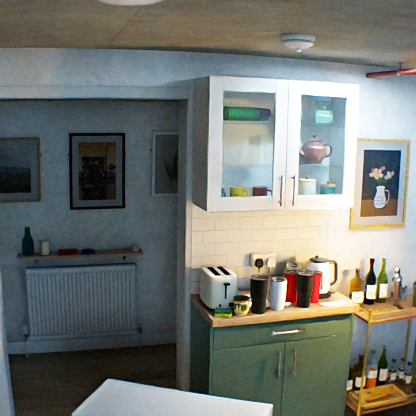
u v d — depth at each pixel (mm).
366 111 3386
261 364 2985
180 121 3205
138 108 4295
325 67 3253
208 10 1773
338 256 3495
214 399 2275
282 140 2920
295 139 2942
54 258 4150
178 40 2530
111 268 4352
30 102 4035
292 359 3040
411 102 3479
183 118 3134
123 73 2907
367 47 2505
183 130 3140
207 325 2902
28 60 2744
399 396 3434
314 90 2929
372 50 2600
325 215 3405
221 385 2933
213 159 2823
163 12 1818
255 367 2977
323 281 3174
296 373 3065
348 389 3499
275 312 2942
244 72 3108
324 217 3405
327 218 3413
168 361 4338
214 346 2879
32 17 1858
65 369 4095
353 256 3530
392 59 2915
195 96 3012
